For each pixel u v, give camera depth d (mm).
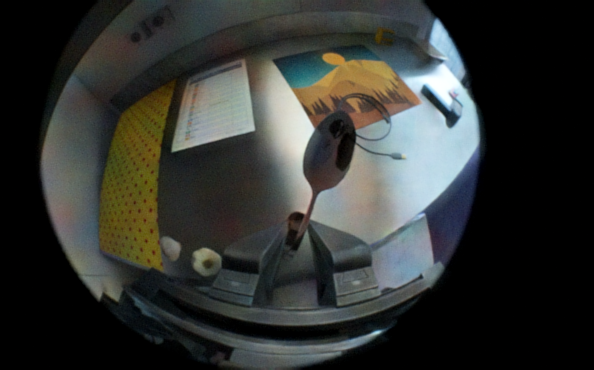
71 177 257
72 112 282
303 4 367
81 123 337
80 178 303
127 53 356
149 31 324
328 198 221
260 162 274
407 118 240
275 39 467
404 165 204
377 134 245
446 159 167
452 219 498
